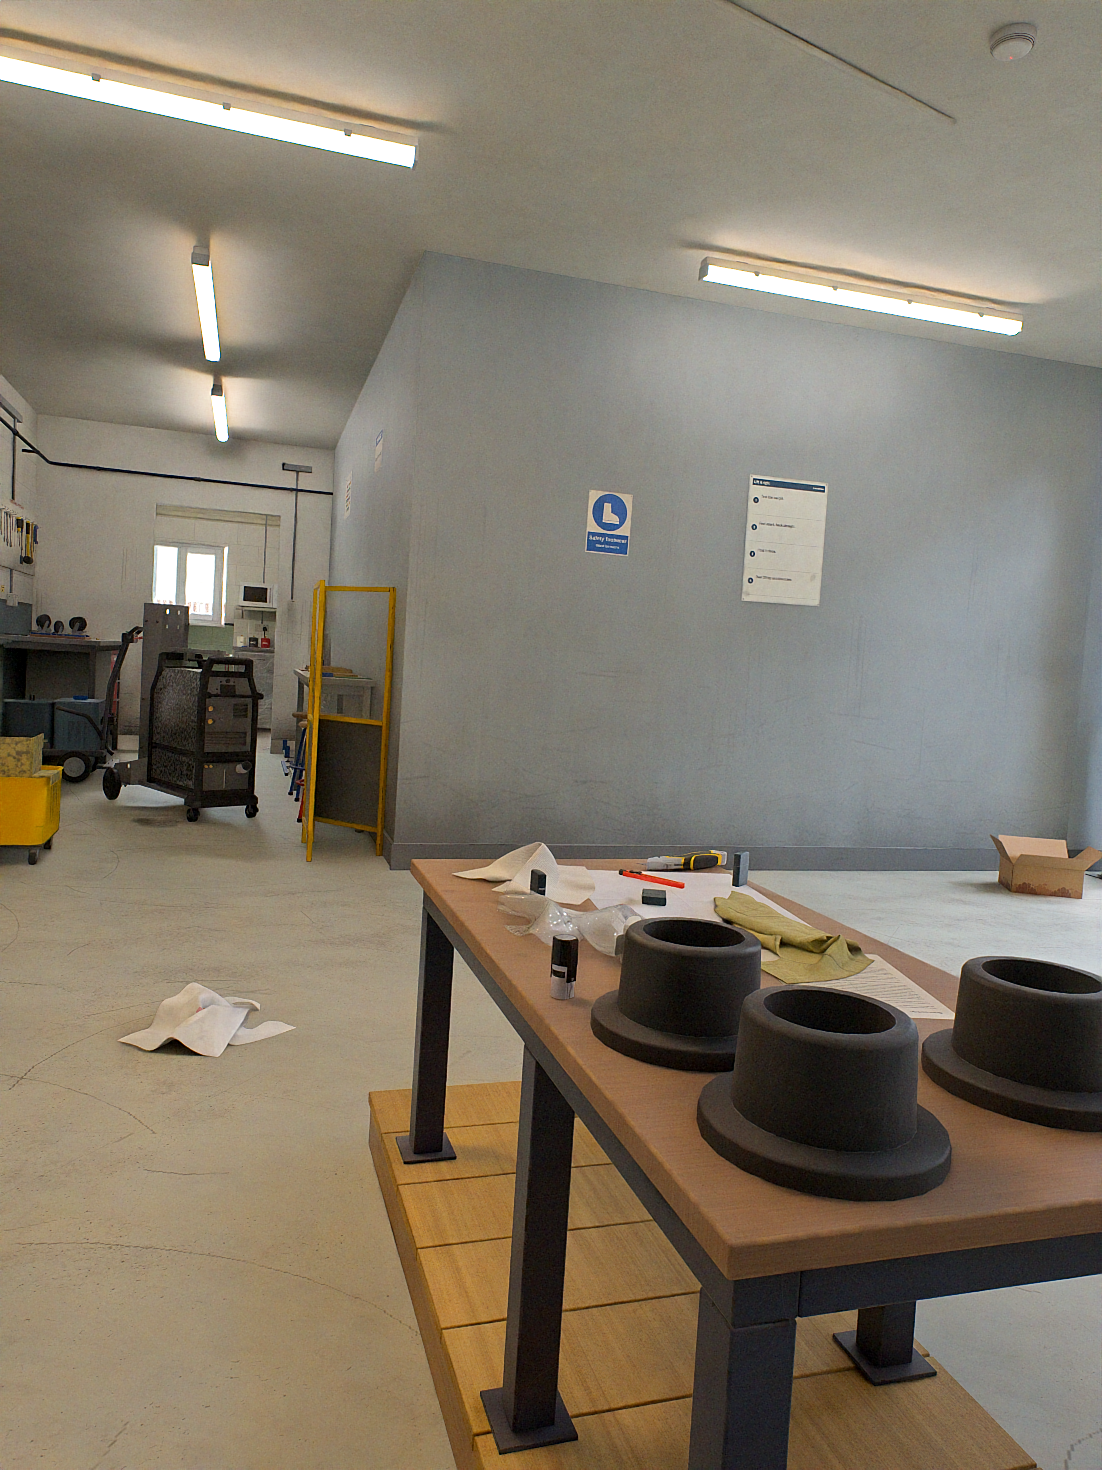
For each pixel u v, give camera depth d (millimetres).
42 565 8213
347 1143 1984
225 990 2805
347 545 7237
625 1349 1283
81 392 7295
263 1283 1541
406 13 2742
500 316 4423
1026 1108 852
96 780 6623
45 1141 1929
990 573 5243
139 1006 2648
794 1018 842
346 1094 2200
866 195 3594
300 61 2997
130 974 2892
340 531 7859
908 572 5104
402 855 4463
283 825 5397
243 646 10877
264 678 10928
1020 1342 1521
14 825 4103
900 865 5205
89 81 3005
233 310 5261
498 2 2671
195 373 6556
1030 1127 842
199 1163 1878
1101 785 5548
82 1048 2363
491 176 3619
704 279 4120
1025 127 3114
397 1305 1508
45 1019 2525
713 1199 694
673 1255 1491
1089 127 3098
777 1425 692
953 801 5284
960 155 3294
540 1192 1117
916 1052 762
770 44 2777
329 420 7649
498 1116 1900
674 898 1584
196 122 3388
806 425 4882
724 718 4875
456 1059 2424
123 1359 1368
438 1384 1324
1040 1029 870
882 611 5079
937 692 5206
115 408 7735
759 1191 708
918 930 3977
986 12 2603
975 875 5215
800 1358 1289
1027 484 5265
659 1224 789
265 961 3079
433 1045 1723
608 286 4551
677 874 1770
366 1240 1666
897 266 4185
